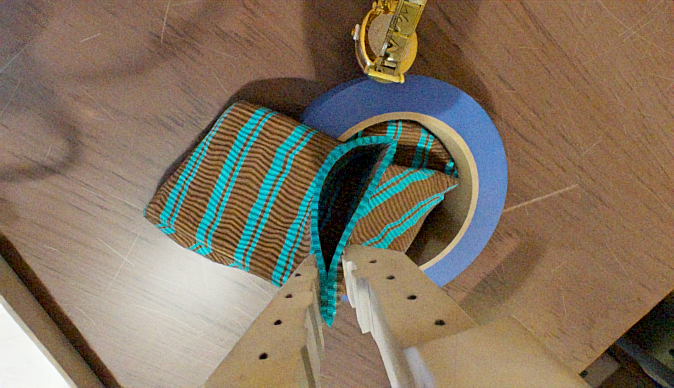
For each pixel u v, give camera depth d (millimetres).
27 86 138
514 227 202
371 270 91
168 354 191
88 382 179
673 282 239
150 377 195
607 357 995
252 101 154
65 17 132
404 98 140
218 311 188
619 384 1139
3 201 151
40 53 135
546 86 175
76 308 173
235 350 70
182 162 158
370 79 135
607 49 174
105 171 153
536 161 189
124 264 170
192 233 135
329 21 148
